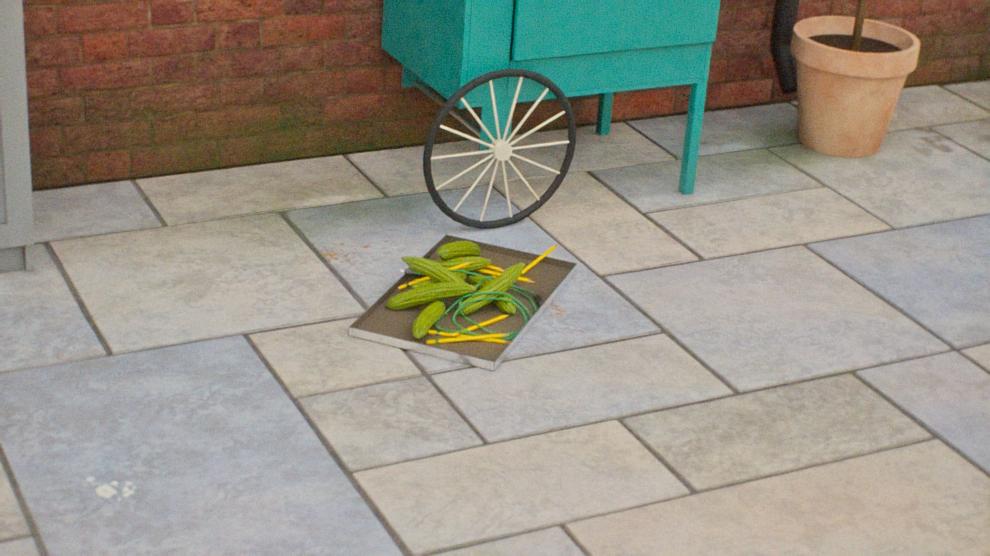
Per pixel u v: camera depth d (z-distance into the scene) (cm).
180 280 376.4
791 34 486.0
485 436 325.5
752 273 398.3
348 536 292.9
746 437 330.9
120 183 422.2
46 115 408.9
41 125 409.4
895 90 461.5
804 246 415.0
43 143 411.5
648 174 449.0
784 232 420.8
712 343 365.4
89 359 342.4
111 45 408.8
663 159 459.5
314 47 432.6
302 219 409.7
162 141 425.0
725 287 390.7
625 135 473.8
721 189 442.8
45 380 333.8
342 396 335.5
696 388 347.3
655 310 378.0
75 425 319.6
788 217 429.3
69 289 370.3
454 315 364.8
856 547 299.2
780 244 414.3
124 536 288.8
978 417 343.7
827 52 453.6
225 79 425.9
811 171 458.5
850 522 306.2
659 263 400.0
